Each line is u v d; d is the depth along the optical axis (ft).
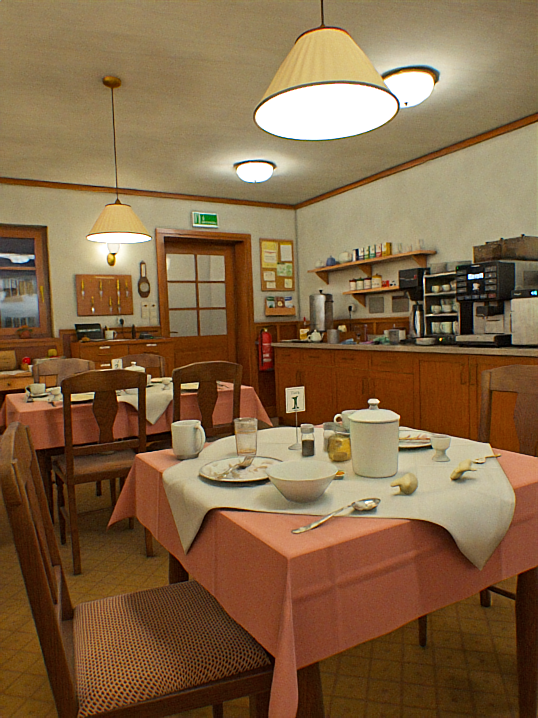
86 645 3.501
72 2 7.262
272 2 7.451
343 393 15.481
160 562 8.175
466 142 13.588
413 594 3.094
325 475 3.597
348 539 2.864
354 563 2.875
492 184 13.147
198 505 3.541
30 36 8.061
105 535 9.323
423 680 5.273
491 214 13.229
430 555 3.170
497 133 12.803
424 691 5.115
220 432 9.048
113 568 8.022
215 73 9.520
